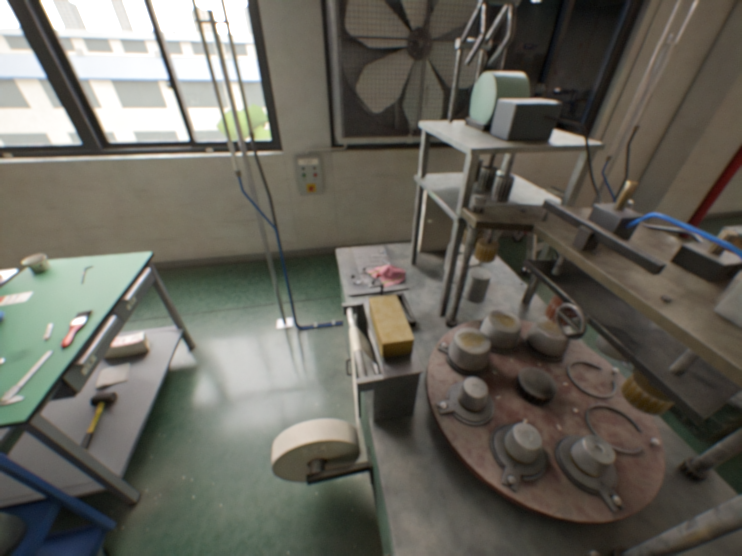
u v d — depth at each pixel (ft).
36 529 3.327
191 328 7.906
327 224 10.338
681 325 1.972
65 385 3.873
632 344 2.419
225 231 9.717
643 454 2.796
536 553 2.423
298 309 8.597
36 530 3.320
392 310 3.247
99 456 4.681
